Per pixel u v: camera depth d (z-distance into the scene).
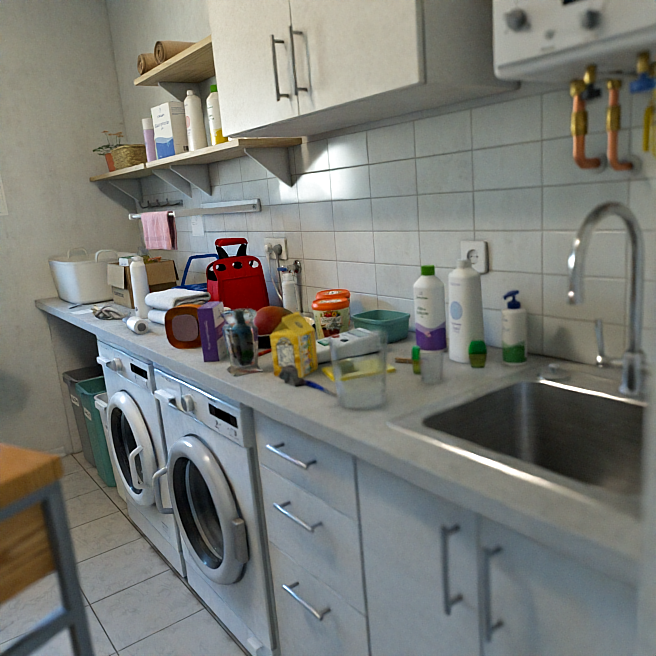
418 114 1.634
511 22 1.015
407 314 1.736
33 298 3.245
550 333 1.430
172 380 1.838
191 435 1.840
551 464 1.286
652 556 0.570
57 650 1.897
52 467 0.873
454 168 1.563
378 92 1.289
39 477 0.855
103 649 1.885
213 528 1.947
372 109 1.512
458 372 1.388
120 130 3.396
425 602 1.075
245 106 1.730
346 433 1.091
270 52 1.578
